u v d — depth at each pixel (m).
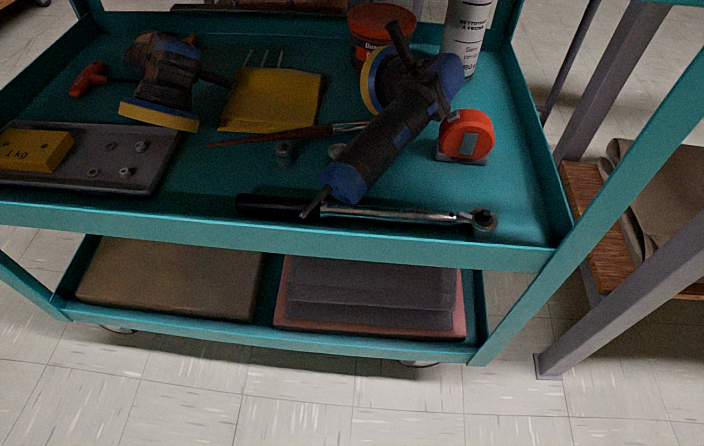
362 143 0.443
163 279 0.723
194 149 0.540
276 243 0.431
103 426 0.747
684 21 2.056
